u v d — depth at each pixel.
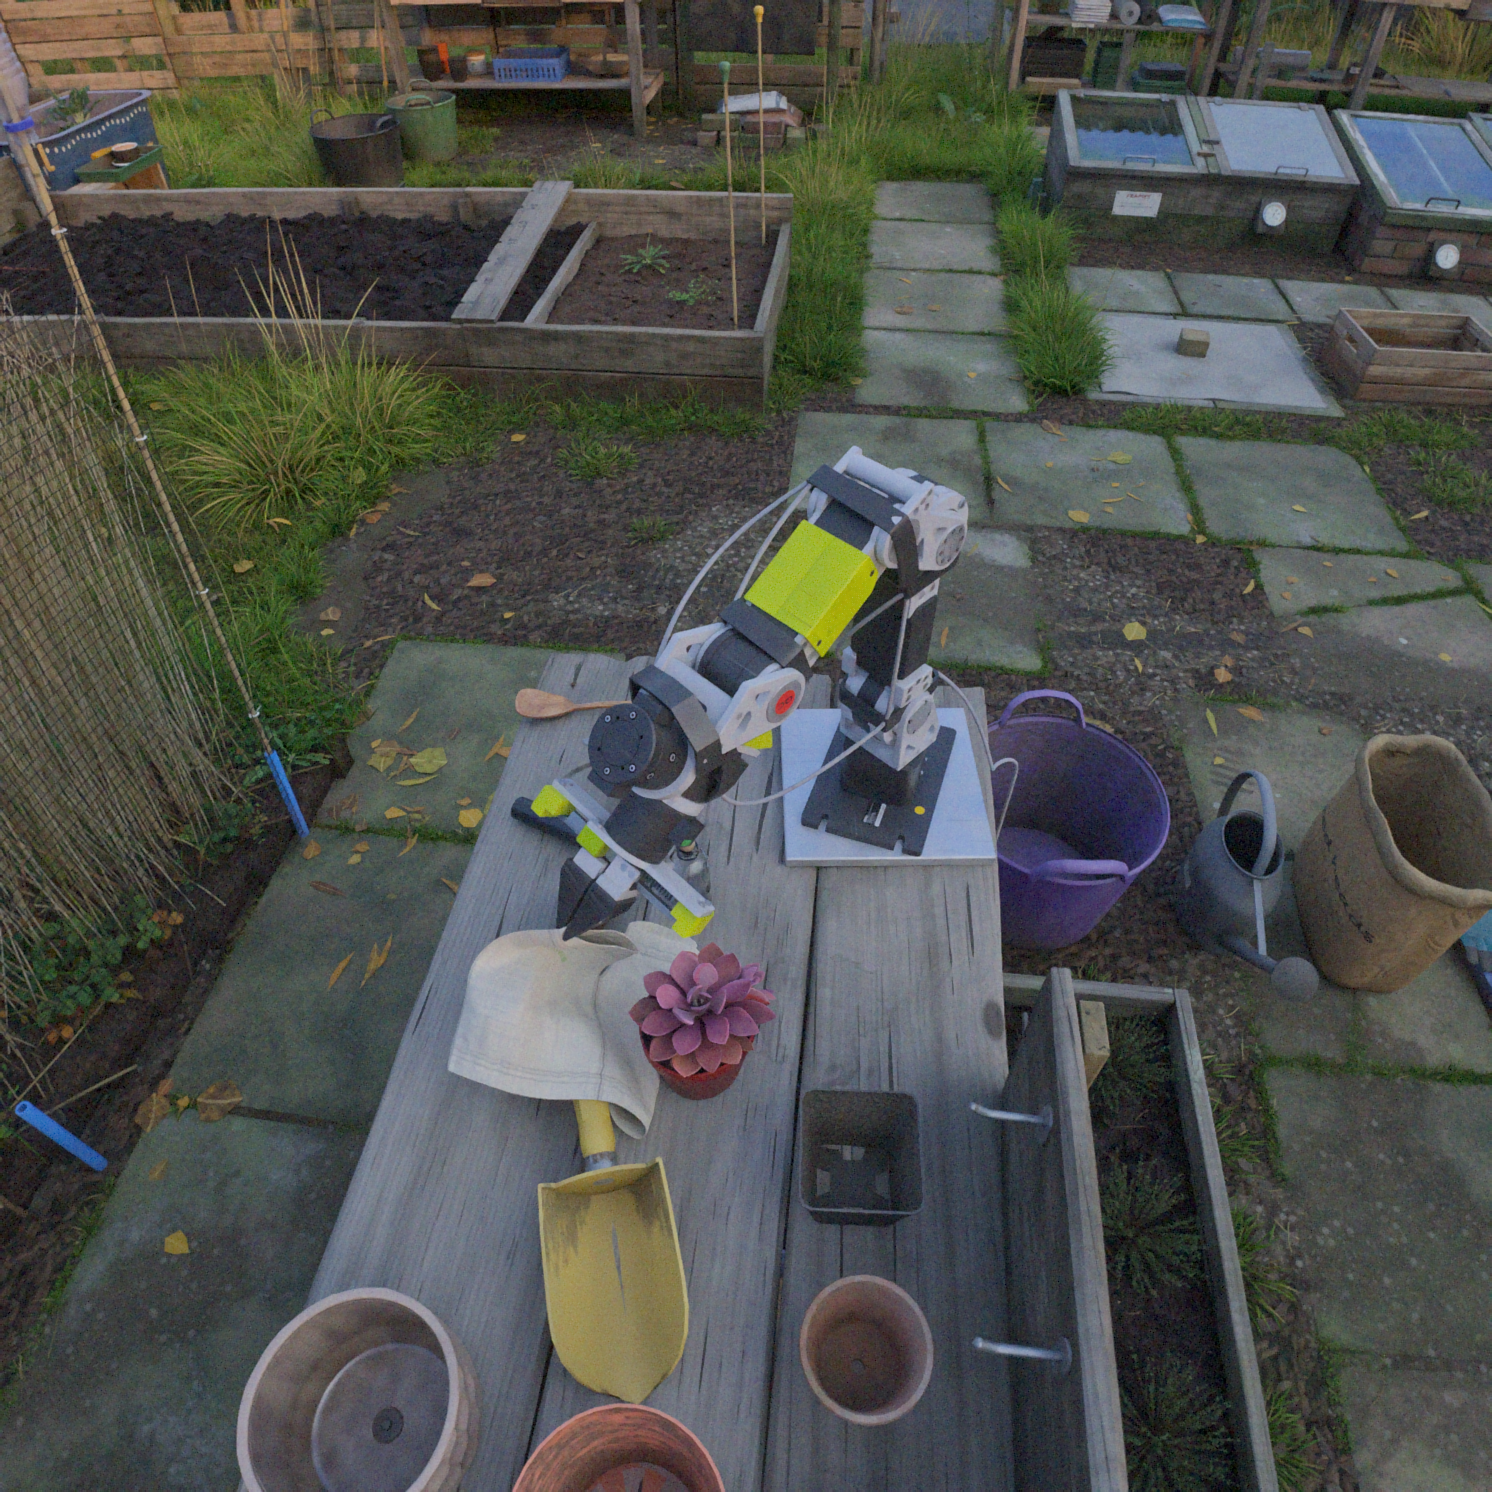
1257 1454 1.060
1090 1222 0.557
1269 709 2.265
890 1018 0.863
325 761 2.049
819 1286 0.712
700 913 0.719
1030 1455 0.589
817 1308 0.636
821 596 0.708
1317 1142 1.568
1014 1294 0.682
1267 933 1.847
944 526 0.752
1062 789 1.940
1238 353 3.535
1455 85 5.547
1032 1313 0.625
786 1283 0.716
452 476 2.999
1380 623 2.479
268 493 2.915
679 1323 0.658
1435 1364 1.337
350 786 2.128
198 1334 1.387
